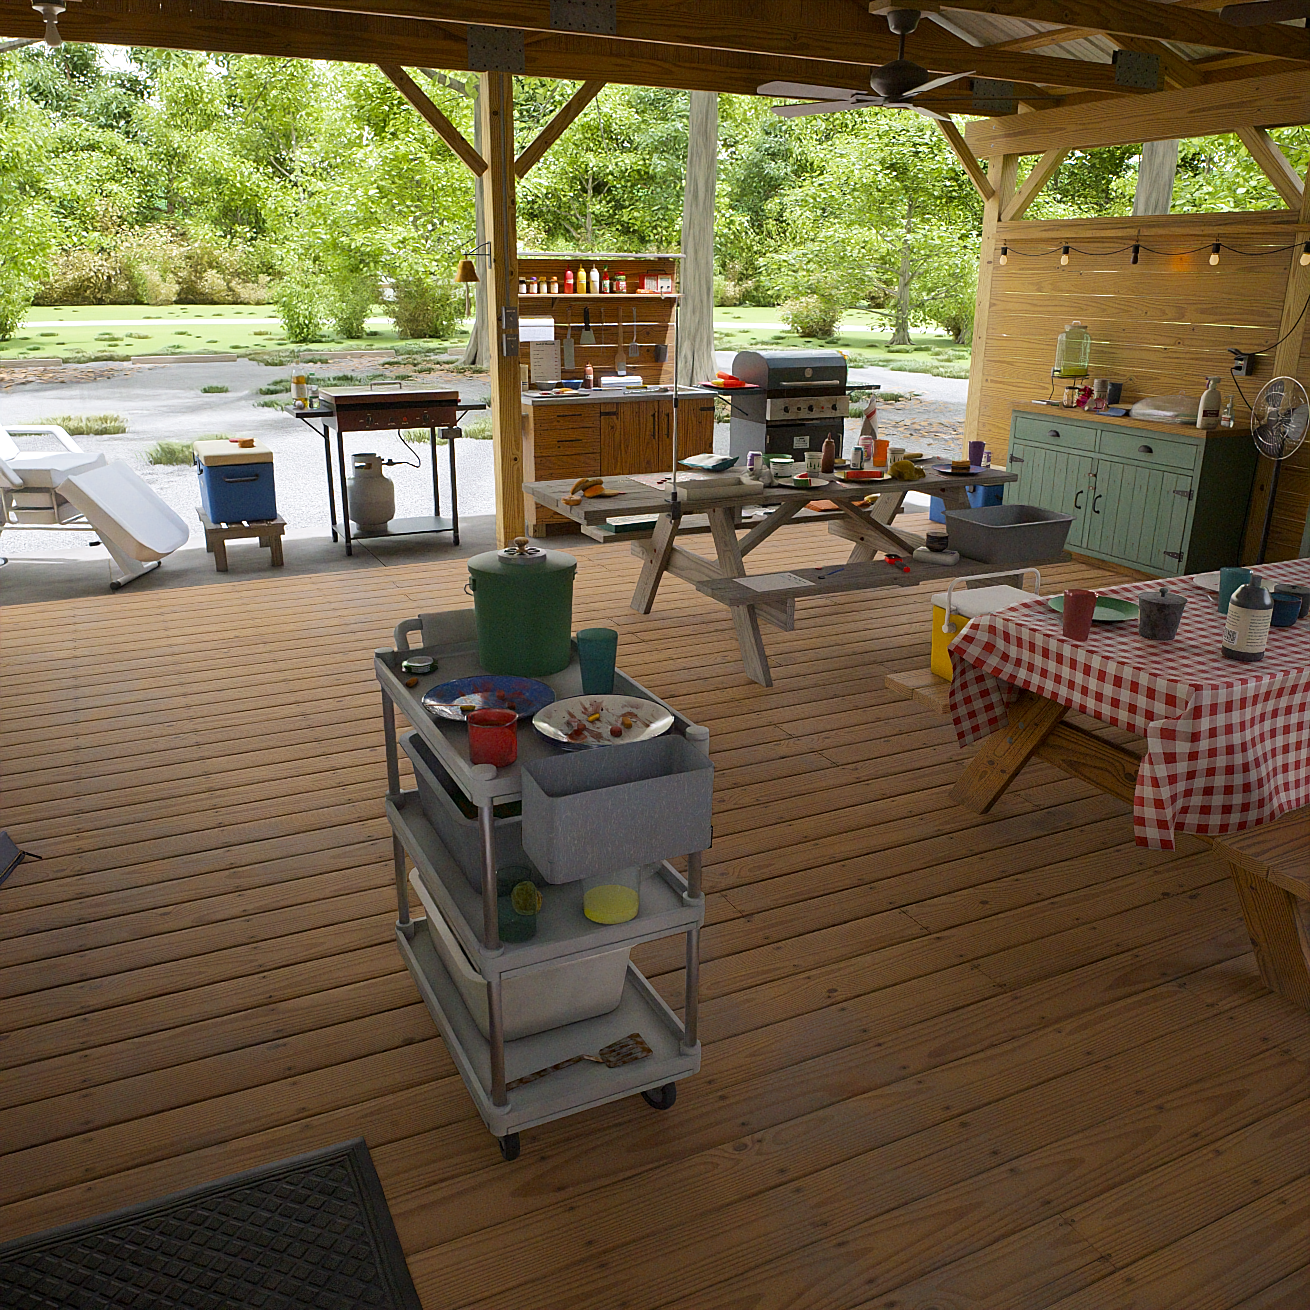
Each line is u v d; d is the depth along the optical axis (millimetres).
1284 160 5931
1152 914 3100
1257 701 2676
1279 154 5945
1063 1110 2365
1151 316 6720
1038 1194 2146
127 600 5984
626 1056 2279
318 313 27788
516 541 2398
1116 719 2779
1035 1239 2043
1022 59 6095
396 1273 1957
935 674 3631
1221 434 5987
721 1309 1901
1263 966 2783
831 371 8015
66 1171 2176
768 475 5087
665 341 8005
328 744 4178
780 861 3372
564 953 2037
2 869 3232
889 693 4736
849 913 3099
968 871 3322
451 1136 2282
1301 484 6019
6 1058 2490
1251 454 6170
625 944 2093
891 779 3927
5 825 3542
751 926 3034
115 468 6433
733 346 26097
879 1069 2488
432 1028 2611
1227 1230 2061
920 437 12292
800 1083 2444
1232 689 2616
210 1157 2218
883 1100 2393
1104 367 7086
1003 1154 2244
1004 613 3188
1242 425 6190
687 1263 1991
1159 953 2920
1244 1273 1970
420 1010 2675
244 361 22126
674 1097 2325
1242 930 3025
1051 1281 1956
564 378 7758
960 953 2918
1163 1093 2418
